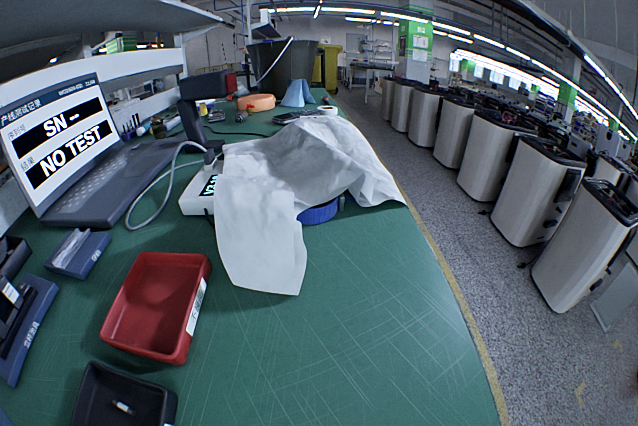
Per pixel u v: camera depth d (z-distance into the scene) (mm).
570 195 860
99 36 4759
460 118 1773
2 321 71
